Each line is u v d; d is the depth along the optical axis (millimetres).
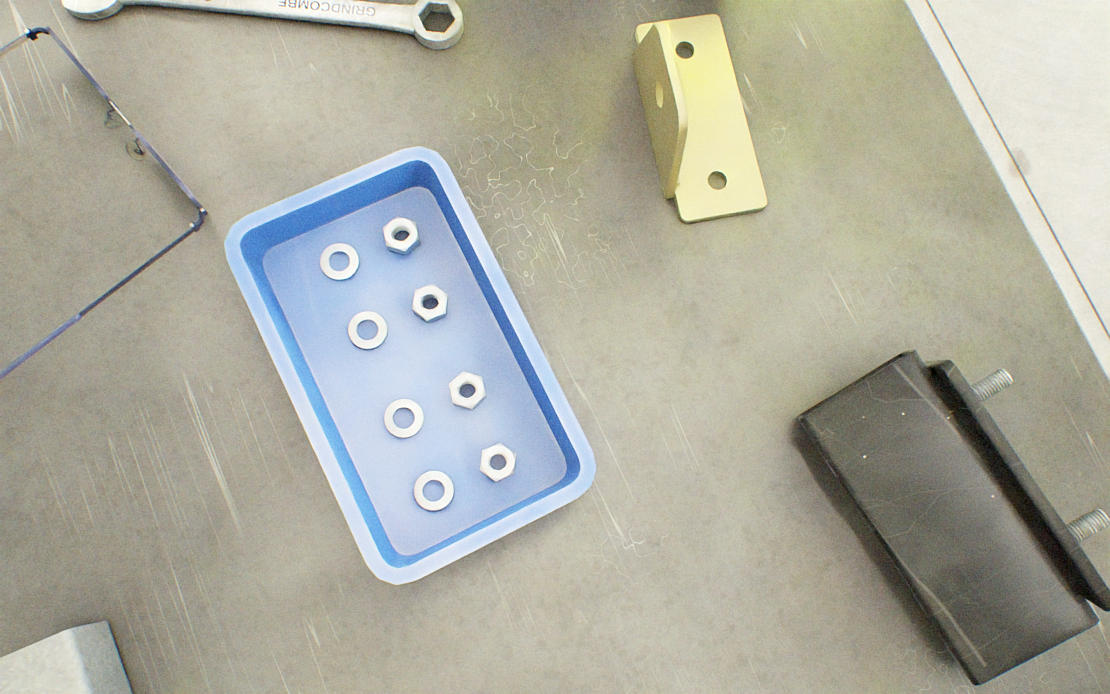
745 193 467
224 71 461
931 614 405
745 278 463
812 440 425
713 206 464
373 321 440
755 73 486
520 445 434
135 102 454
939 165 485
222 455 424
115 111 452
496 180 462
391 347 438
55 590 407
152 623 408
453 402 427
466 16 478
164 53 460
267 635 411
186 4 460
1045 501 374
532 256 456
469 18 478
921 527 405
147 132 451
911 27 499
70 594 407
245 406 430
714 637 427
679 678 422
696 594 430
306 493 424
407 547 421
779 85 486
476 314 445
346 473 408
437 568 399
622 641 423
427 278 446
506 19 480
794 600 434
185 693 403
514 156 465
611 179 467
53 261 435
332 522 423
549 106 472
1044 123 1536
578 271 456
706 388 450
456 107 468
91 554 411
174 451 423
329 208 437
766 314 460
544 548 429
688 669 423
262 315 414
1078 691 437
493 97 471
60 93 452
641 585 429
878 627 435
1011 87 1544
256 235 427
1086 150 1533
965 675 434
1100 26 1583
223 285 440
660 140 454
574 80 476
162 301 436
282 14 463
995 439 378
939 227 478
